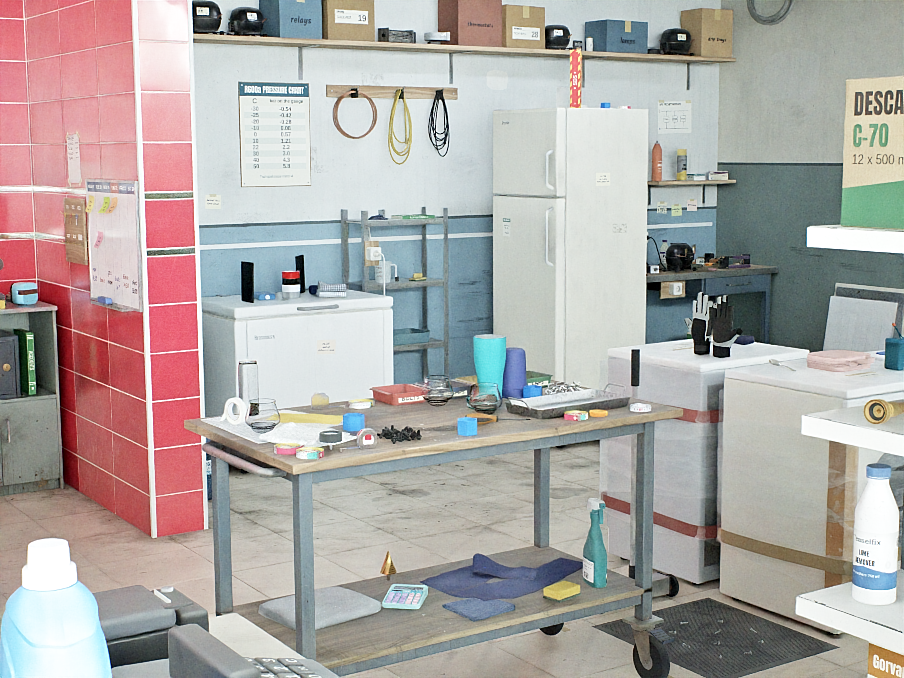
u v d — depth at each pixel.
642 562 4.180
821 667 4.345
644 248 7.675
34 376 6.629
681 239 9.325
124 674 1.602
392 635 3.795
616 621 4.768
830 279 8.675
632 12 8.868
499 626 3.897
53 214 6.626
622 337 7.659
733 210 9.336
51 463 6.660
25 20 6.748
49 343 6.660
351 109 7.820
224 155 7.424
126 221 5.770
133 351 5.853
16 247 6.866
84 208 6.213
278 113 7.565
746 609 4.896
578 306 7.461
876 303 8.296
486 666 4.369
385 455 3.539
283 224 7.665
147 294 5.699
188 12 5.660
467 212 8.337
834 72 8.515
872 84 2.196
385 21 7.877
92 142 6.074
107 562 5.501
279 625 3.880
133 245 5.724
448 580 4.268
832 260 8.649
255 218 7.567
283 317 6.984
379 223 7.699
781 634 4.630
